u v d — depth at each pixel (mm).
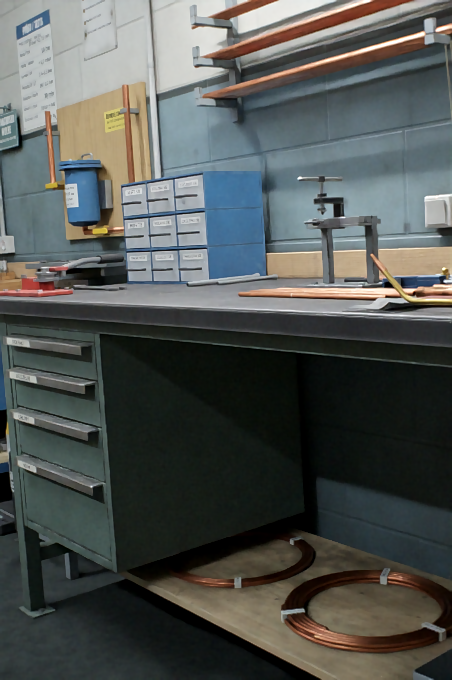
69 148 3264
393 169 2070
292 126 2326
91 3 3049
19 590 2609
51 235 3499
